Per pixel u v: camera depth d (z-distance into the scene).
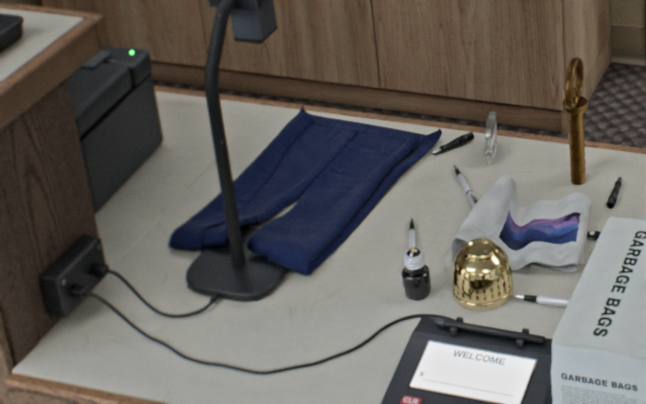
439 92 3.728
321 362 1.628
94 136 1.897
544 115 3.691
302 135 2.063
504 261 1.700
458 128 2.074
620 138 3.650
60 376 1.636
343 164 1.993
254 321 1.705
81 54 1.687
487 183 1.941
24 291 1.658
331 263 1.799
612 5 3.952
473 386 1.543
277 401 1.578
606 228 1.594
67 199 1.718
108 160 1.934
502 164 1.982
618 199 1.890
